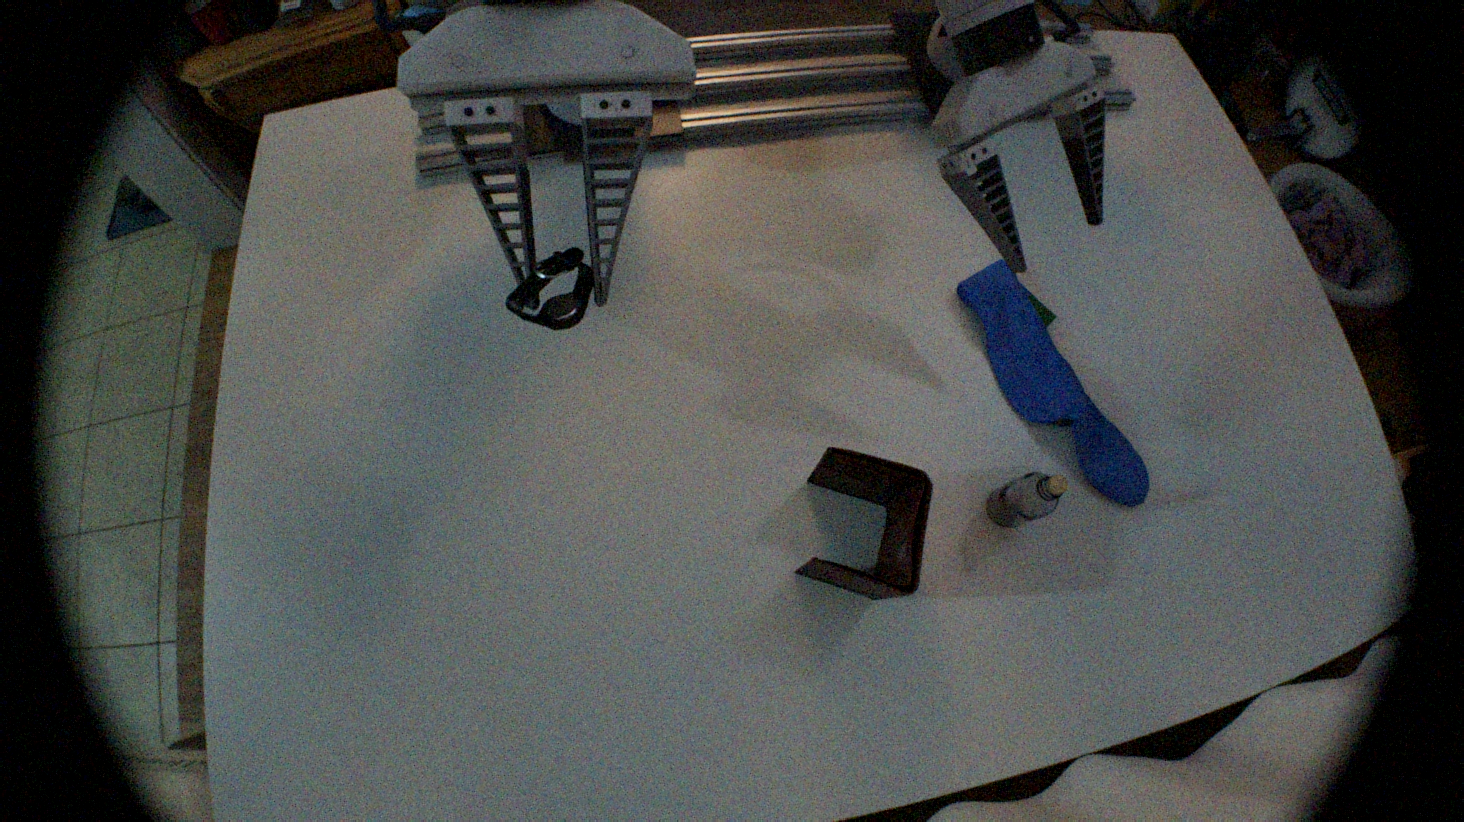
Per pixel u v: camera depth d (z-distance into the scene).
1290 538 0.574
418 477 0.564
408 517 0.551
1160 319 0.651
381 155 0.685
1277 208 0.720
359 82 1.286
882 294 0.645
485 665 0.513
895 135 0.719
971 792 1.228
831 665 0.524
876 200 0.685
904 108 0.710
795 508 0.568
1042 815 0.440
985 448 0.594
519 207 0.303
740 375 0.609
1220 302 0.664
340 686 0.500
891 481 0.496
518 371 0.602
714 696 0.513
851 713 0.512
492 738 0.494
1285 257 0.693
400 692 0.502
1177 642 0.538
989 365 0.623
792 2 1.974
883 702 0.516
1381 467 0.605
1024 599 0.548
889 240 0.668
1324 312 0.670
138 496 1.354
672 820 0.480
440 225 0.655
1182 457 0.599
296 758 0.478
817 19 1.949
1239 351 0.643
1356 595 0.555
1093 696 0.521
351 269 0.634
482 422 0.583
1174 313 0.655
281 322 0.611
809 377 0.611
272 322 0.610
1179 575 0.559
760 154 0.701
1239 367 0.637
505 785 0.483
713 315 0.630
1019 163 0.714
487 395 0.592
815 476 0.550
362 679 0.504
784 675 0.520
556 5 0.274
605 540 0.552
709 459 0.580
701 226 0.665
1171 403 0.618
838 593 0.544
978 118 0.402
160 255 1.581
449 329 0.614
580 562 0.544
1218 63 1.681
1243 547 0.570
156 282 1.551
